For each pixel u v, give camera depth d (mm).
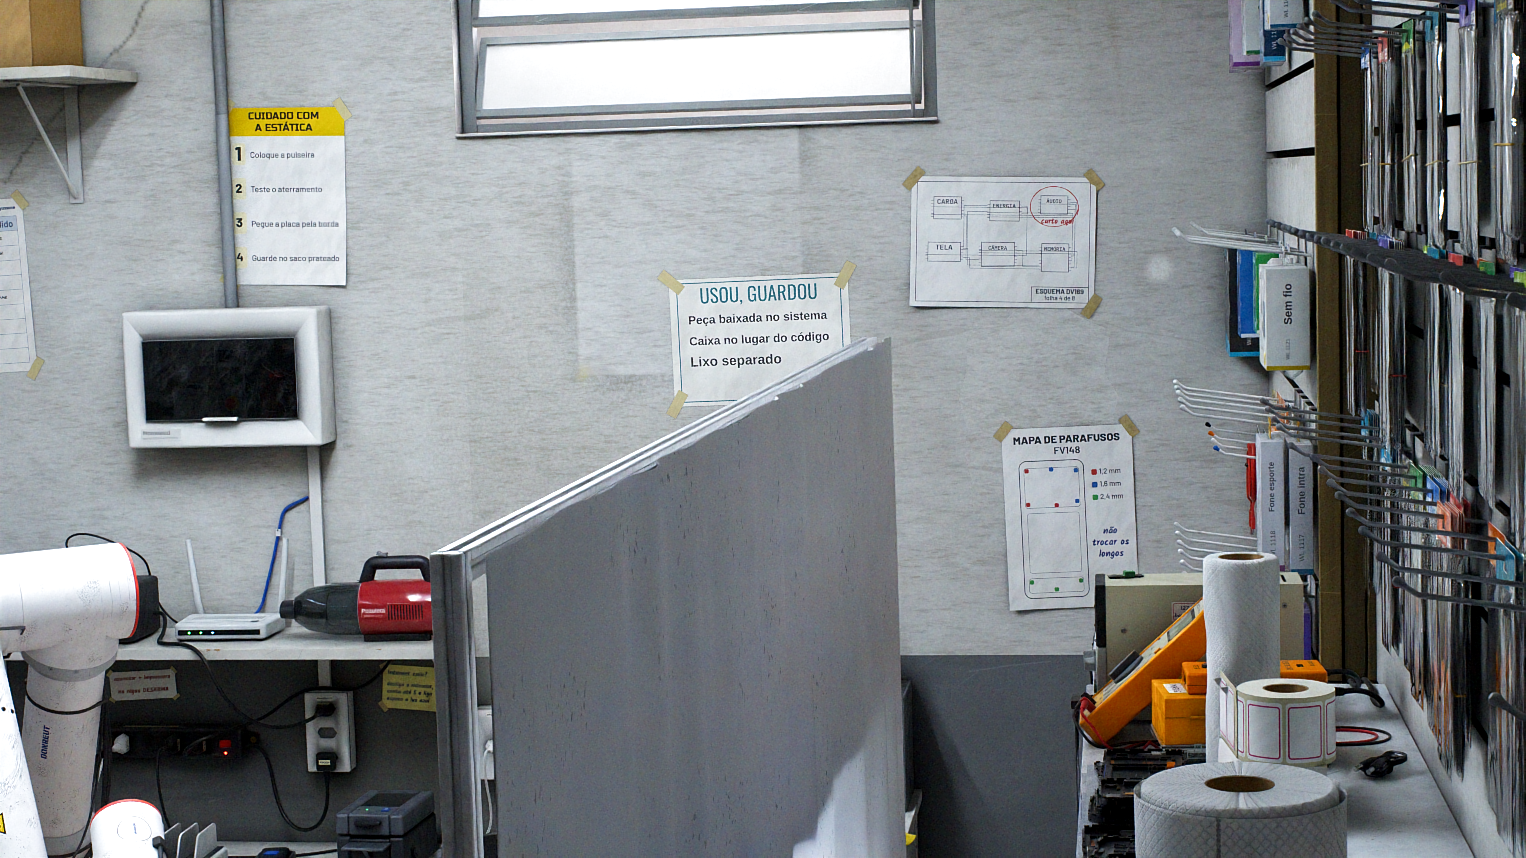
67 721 3030
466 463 4207
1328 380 2949
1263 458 3001
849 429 2915
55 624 2932
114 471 4299
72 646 2964
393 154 4172
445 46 4141
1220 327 4005
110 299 4269
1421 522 2503
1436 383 2223
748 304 4110
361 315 4208
